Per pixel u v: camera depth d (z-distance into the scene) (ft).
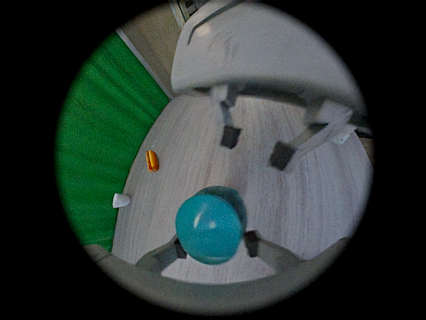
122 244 0.751
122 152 1.306
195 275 0.411
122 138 1.298
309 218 0.369
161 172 1.063
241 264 0.388
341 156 0.395
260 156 0.721
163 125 1.656
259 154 0.732
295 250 0.310
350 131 0.296
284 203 0.495
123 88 1.075
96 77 0.574
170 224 0.711
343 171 0.352
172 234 0.655
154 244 0.644
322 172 0.445
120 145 1.253
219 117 0.176
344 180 0.328
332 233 0.240
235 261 0.412
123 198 0.968
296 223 0.396
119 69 0.844
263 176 0.644
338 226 0.237
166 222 0.733
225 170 0.783
